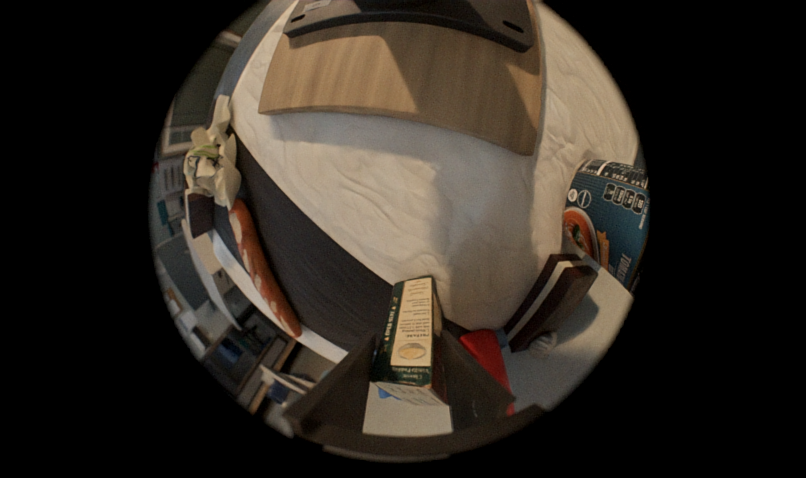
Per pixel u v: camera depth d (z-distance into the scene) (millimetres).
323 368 618
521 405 70
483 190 101
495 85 65
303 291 163
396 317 92
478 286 127
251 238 131
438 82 70
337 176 111
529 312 111
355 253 131
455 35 56
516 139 73
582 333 85
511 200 100
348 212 119
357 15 50
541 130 79
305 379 617
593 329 71
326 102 81
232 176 106
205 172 86
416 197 109
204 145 86
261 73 86
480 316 140
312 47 66
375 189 111
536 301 107
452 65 65
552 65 56
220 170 100
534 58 50
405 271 130
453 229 113
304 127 102
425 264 125
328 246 132
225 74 83
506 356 173
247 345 2334
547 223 100
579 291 71
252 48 73
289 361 1310
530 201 97
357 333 177
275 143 109
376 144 101
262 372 1336
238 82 89
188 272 540
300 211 125
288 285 166
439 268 125
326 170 111
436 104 75
